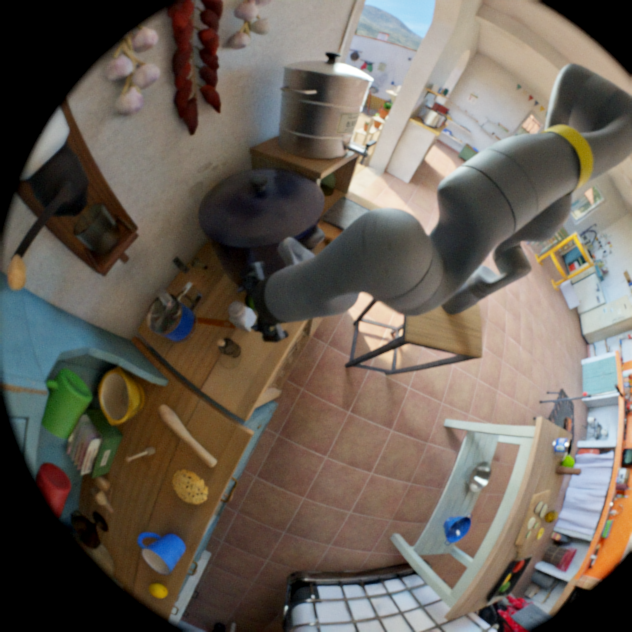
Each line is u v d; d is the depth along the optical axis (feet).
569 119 0.229
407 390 4.734
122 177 0.540
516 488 1.877
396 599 1.456
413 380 4.872
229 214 1.059
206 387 1.295
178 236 1.334
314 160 1.495
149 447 0.894
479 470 3.551
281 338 1.037
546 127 0.345
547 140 0.227
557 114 0.255
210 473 1.036
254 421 1.768
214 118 0.872
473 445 3.847
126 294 1.001
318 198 1.353
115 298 0.894
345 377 4.459
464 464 3.617
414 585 1.865
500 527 1.552
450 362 2.567
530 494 1.666
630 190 4.038
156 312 1.148
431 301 0.509
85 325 0.591
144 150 0.570
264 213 1.122
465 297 1.844
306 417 3.906
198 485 0.926
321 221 2.199
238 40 0.372
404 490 3.733
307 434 3.772
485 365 5.717
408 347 5.168
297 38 0.672
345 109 1.100
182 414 1.143
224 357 1.428
